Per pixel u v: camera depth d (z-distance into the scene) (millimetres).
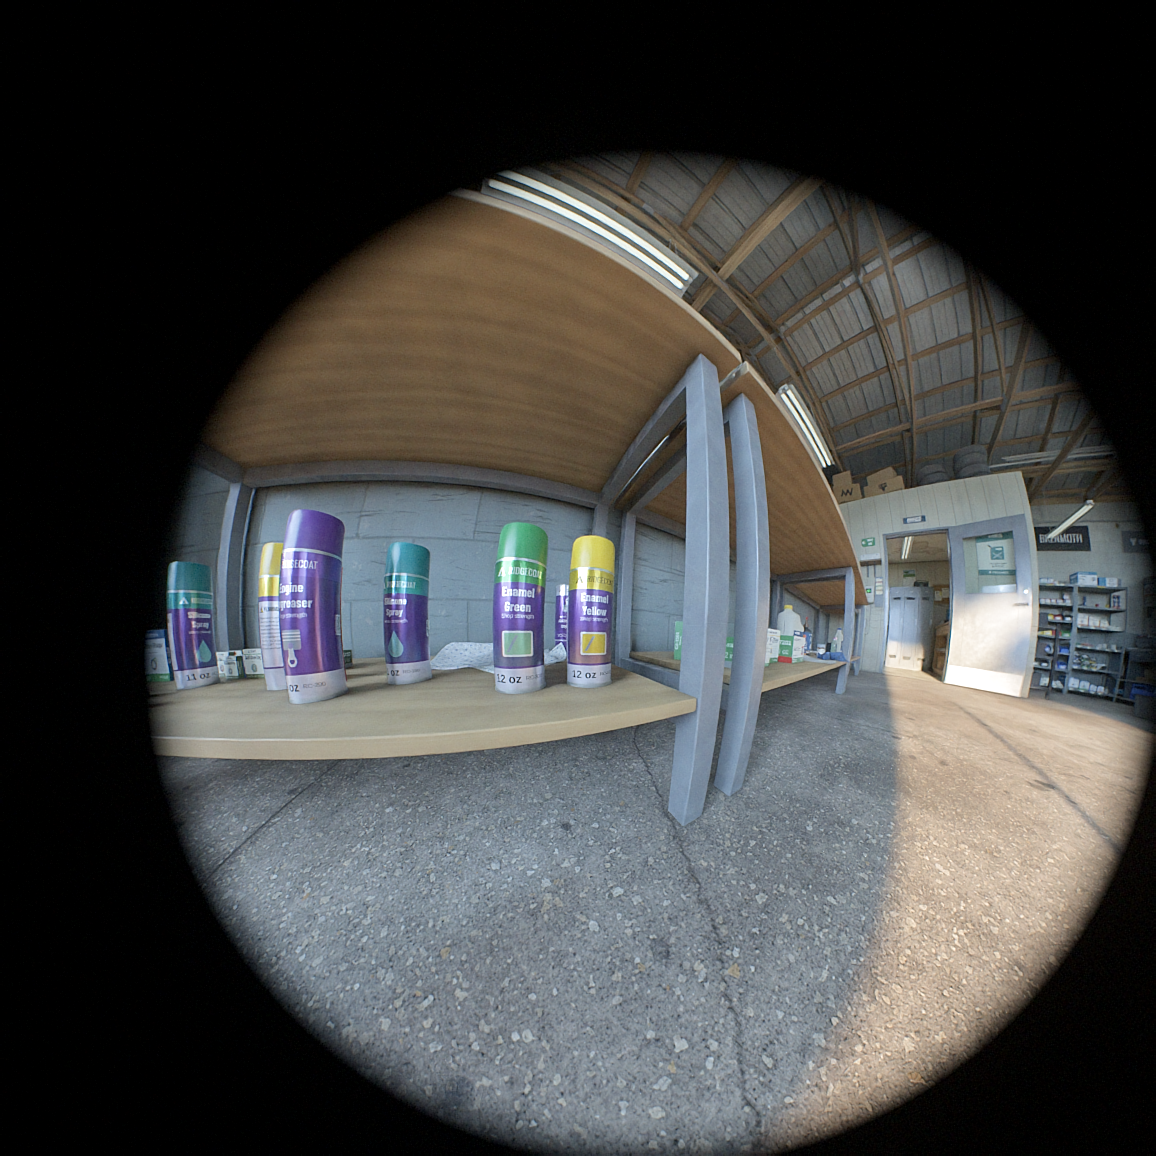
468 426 257
